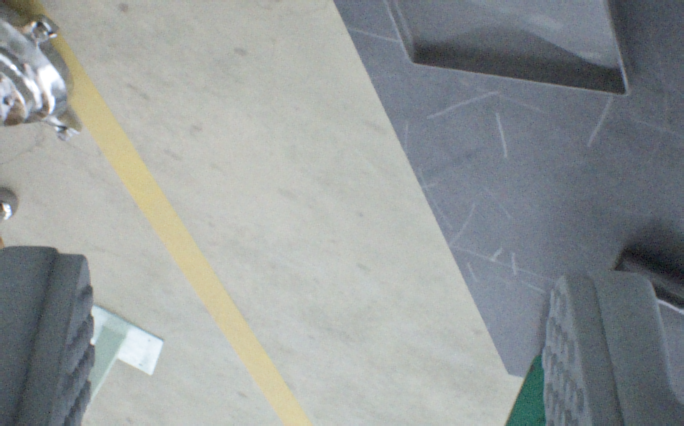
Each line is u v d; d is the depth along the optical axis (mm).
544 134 853
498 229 943
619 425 183
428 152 910
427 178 931
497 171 897
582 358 192
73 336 196
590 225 902
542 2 767
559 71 802
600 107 816
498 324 1029
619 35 760
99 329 3645
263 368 3467
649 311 199
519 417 1012
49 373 185
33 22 2649
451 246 978
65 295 196
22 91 2756
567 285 203
